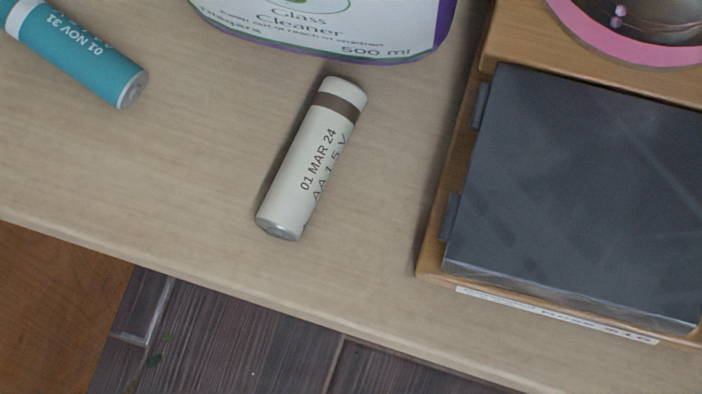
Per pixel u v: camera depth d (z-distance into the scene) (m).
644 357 0.423
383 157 0.439
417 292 0.428
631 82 0.412
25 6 0.436
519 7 0.418
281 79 0.445
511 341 0.425
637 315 0.400
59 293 1.035
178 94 0.444
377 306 0.427
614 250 0.399
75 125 0.442
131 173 0.438
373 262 0.431
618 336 0.425
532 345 0.424
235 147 0.440
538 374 0.422
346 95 0.428
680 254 0.399
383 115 0.442
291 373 1.314
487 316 0.426
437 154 0.439
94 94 0.444
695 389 0.421
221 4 0.417
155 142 0.440
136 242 0.433
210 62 0.446
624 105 0.409
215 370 1.315
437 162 0.438
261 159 0.439
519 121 0.408
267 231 0.426
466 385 1.310
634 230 0.400
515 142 0.407
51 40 0.434
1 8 0.437
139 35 0.449
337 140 0.427
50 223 0.435
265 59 0.447
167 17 0.450
